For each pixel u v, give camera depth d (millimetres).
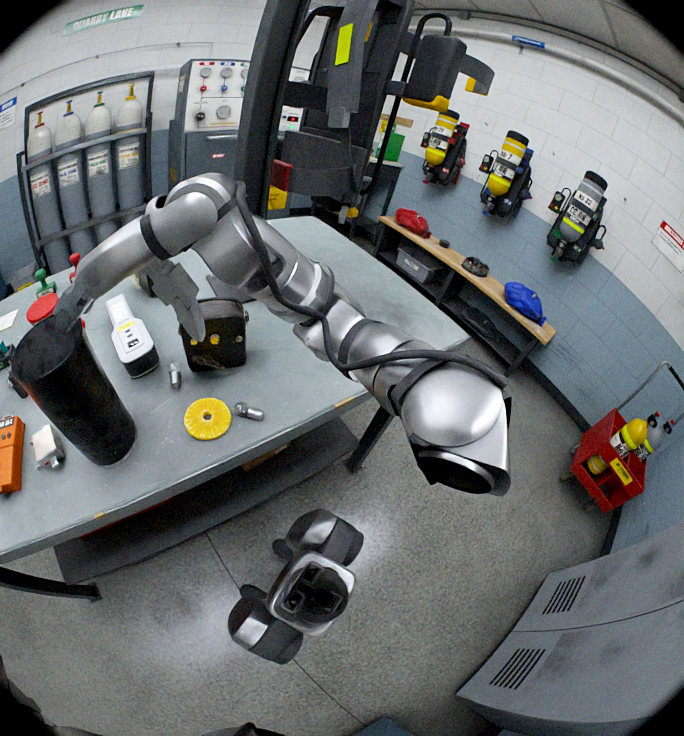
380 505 1216
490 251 2055
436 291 2388
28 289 468
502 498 1340
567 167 1246
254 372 481
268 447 426
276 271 241
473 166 1818
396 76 1800
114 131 1281
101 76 773
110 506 276
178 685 483
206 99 1194
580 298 1590
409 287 790
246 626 329
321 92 355
